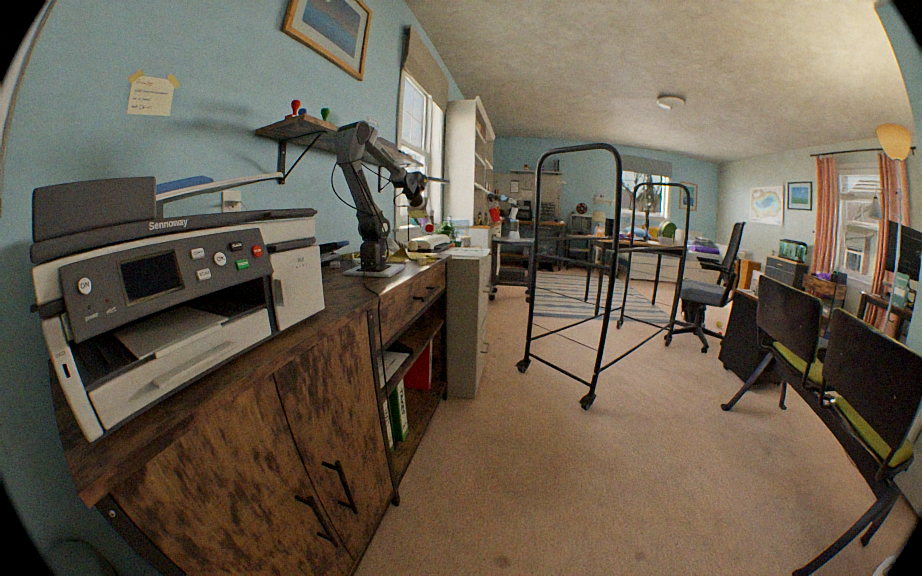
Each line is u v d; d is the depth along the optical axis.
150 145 0.340
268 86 0.654
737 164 3.746
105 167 0.236
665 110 2.754
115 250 0.130
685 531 0.560
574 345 2.084
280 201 0.833
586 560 0.564
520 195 5.374
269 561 0.244
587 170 5.051
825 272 1.794
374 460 0.647
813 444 0.615
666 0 0.968
